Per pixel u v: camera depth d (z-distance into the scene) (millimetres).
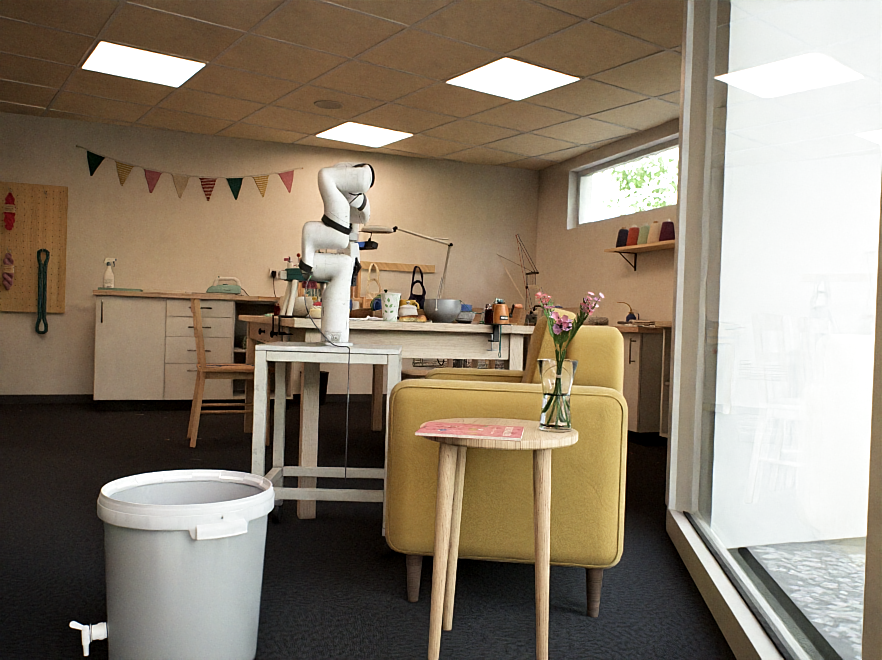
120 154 6199
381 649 1760
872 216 2855
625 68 4435
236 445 4412
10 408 5682
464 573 2308
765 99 2673
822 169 2768
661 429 4717
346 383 6879
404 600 2071
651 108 5230
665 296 5528
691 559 2354
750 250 2667
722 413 2644
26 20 3996
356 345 2669
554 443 1605
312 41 4165
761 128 2671
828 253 2787
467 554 2000
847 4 2789
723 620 1909
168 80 4925
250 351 4869
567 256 6903
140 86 5108
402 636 1836
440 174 7133
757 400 2694
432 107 5383
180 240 6371
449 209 7172
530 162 7120
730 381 2652
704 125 2728
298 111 5582
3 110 5854
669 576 2343
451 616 1882
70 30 4119
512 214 7392
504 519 1973
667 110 5265
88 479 3410
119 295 5624
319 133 6217
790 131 2714
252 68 4657
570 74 4555
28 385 6015
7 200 5821
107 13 3865
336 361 2433
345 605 2021
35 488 3208
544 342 2105
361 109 5495
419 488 2002
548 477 1621
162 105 5563
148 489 1793
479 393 1989
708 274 2687
